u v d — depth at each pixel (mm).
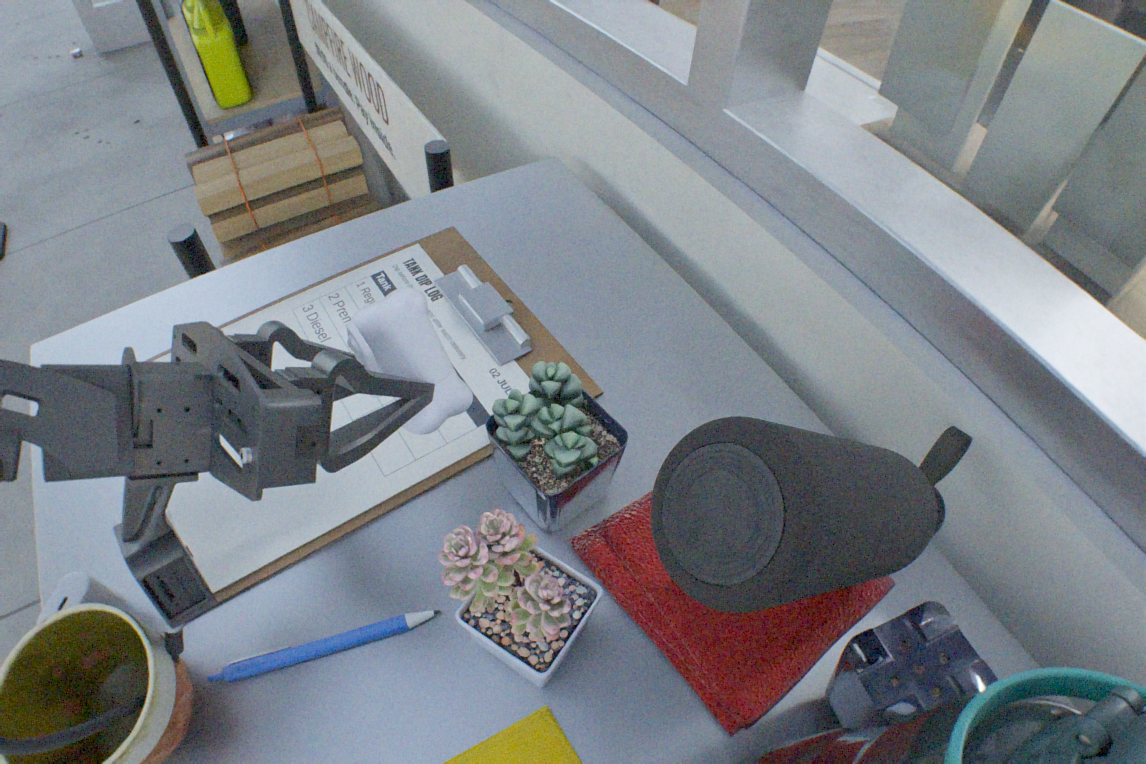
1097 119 483
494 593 247
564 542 374
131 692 290
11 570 1196
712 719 313
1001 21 514
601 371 456
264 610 336
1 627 1117
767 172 453
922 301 378
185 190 2078
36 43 3010
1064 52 478
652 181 550
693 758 301
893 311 405
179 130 2346
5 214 1990
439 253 522
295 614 336
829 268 427
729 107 464
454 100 897
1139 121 414
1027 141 556
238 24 1654
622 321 487
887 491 241
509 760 293
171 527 246
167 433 235
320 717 303
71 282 1771
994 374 350
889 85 617
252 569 346
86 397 198
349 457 270
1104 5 1412
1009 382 342
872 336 399
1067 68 483
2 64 2841
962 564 400
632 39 538
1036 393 327
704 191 492
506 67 701
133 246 1883
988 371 353
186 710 267
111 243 1891
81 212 1998
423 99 1026
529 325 476
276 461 214
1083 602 318
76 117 2440
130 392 220
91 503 367
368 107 945
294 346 309
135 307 477
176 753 283
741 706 313
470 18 726
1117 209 464
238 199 1210
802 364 476
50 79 2700
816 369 464
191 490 374
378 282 496
